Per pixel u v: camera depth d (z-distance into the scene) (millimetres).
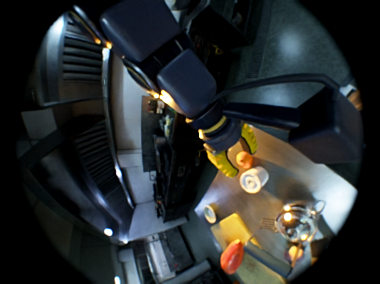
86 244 1026
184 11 861
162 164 1268
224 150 109
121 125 1408
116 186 1610
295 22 332
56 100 473
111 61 875
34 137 429
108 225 1313
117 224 1781
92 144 1023
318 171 107
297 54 465
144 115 1352
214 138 92
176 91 61
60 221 516
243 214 265
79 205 729
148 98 1258
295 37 411
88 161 980
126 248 2354
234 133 89
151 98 1278
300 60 461
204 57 850
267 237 173
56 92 445
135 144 1696
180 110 80
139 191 2394
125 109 1325
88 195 1000
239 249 201
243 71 1045
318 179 105
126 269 1613
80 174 912
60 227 457
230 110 59
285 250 104
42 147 316
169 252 2691
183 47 53
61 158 602
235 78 1174
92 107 1050
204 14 578
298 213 93
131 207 2315
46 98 381
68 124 688
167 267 2121
